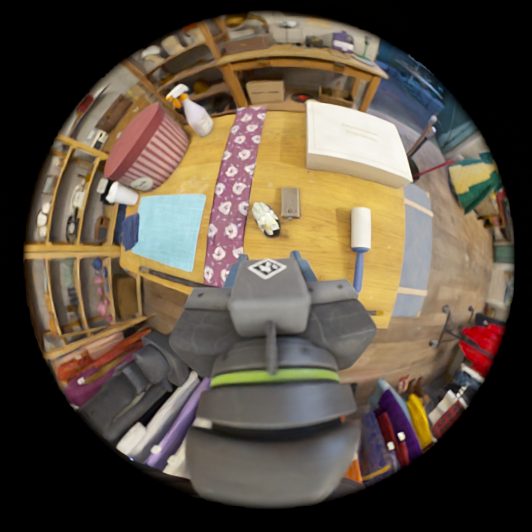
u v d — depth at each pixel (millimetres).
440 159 800
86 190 481
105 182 763
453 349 787
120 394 132
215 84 795
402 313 616
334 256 371
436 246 938
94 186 683
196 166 423
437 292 939
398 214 335
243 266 74
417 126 822
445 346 855
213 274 412
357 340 55
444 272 915
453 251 870
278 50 288
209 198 417
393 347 1042
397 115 883
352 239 334
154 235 452
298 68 623
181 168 433
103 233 834
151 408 490
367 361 1088
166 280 449
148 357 349
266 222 302
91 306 813
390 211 340
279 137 380
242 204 394
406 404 492
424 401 526
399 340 1031
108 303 913
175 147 374
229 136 398
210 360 58
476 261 702
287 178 382
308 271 129
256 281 62
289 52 281
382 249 349
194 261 428
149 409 467
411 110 780
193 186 425
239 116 387
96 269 851
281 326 56
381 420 449
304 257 382
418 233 588
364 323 59
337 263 370
